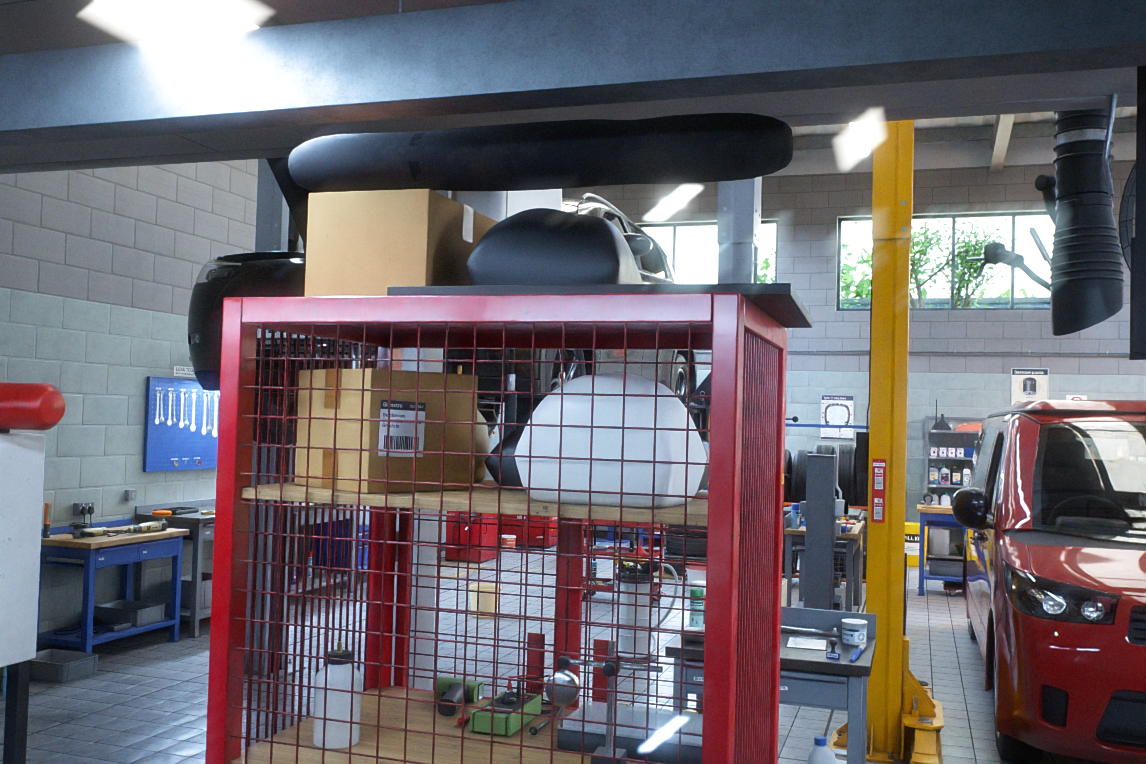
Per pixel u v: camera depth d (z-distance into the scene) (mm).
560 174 1870
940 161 13941
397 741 1940
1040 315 13481
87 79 1802
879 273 5635
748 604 1734
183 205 8513
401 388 1811
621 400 1664
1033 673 4831
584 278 1897
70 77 1814
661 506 1632
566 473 1675
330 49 1652
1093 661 4692
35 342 7114
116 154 3030
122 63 1780
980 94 2265
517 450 1708
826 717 6213
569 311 1620
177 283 8460
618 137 1819
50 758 5101
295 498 1784
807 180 14484
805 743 5692
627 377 1732
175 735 5514
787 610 4525
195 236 8662
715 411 1542
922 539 10866
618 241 1933
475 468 2114
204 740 5445
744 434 1663
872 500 5598
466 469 1917
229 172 9071
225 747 1788
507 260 1928
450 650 7694
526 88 1543
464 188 1964
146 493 8162
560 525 2244
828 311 14325
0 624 2720
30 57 1844
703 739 1529
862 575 10895
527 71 1544
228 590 1795
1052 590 4974
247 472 1833
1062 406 6119
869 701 5566
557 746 1922
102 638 7039
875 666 5563
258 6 1888
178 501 8519
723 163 1774
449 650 7693
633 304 1588
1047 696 4809
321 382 1872
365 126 2659
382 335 2316
